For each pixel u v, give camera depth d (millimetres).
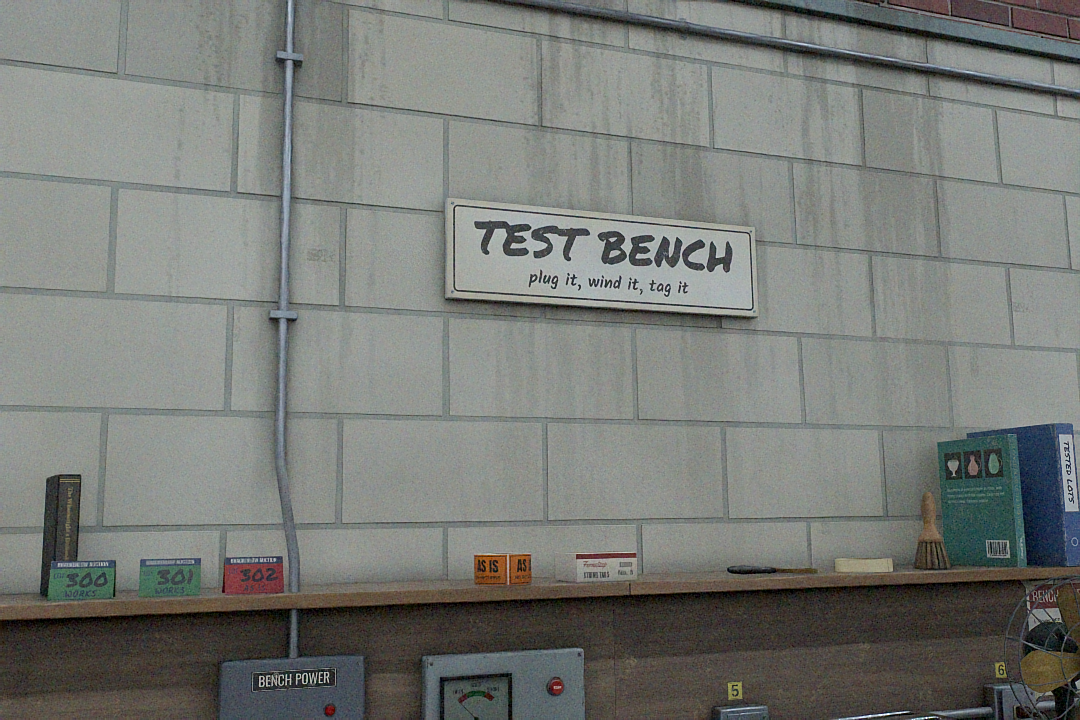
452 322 2117
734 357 2334
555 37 2295
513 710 1790
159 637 1645
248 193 2013
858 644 2084
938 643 2150
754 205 2410
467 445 2091
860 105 2562
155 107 1975
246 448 1943
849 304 2463
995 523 2264
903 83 2617
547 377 2172
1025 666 1929
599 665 1890
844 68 2559
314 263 2036
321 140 2076
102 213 1914
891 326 2497
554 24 2296
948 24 2668
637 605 1932
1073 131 2797
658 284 2267
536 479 2131
